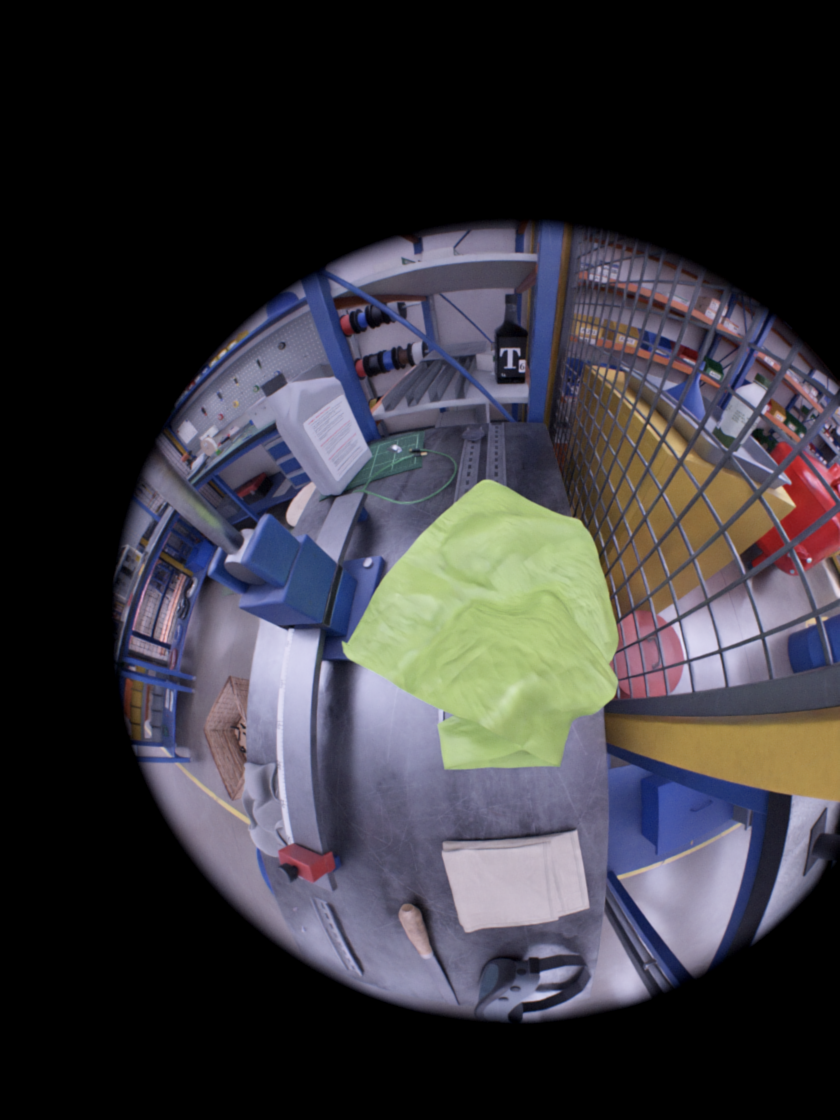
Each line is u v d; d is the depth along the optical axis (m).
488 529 0.289
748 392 0.174
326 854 0.135
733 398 0.209
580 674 0.202
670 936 0.450
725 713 0.149
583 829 0.201
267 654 0.255
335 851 0.169
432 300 0.562
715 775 0.134
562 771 0.226
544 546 0.301
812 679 0.073
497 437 0.425
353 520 0.280
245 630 1.062
